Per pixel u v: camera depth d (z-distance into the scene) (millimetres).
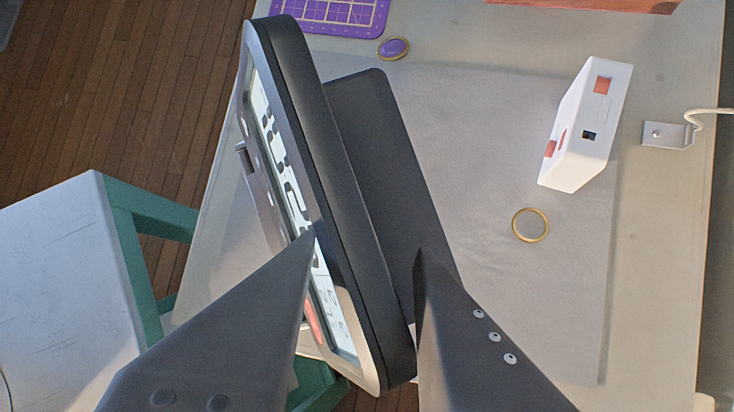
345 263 142
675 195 404
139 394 91
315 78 148
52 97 1572
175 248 1394
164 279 1380
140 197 553
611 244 404
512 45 454
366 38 478
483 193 429
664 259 395
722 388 388
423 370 129
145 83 1528
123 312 445
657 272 394
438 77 458
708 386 407
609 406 380
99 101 1540
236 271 449
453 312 131
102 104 1536
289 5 498
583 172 353
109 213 479
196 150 1450
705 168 405
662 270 394
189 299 452
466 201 429
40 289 463
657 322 387
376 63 471
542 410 104
